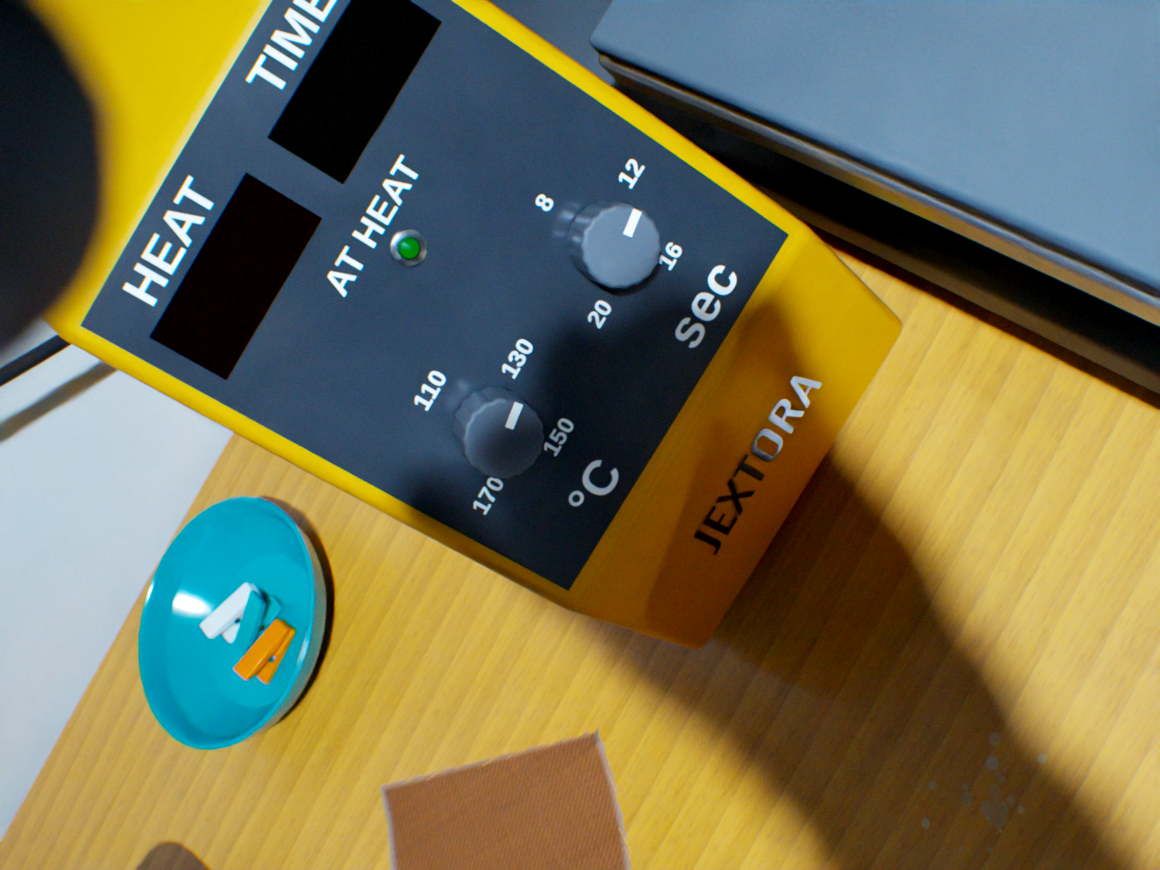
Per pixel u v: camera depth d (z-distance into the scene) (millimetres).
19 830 642
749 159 455
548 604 509
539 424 347
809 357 405
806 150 366
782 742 443
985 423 436
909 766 418
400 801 519
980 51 332
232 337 334
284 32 321
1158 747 379
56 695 645
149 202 322
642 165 356
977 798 404
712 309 371
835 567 451
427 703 527
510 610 518
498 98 341
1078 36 319
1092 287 318
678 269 366
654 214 360
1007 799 399
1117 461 410
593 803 473
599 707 485
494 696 511
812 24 363
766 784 442
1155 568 394
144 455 618
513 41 339
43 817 635
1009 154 320
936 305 458
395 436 354
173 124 321
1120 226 300
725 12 381
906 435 450
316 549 584
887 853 413
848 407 436
